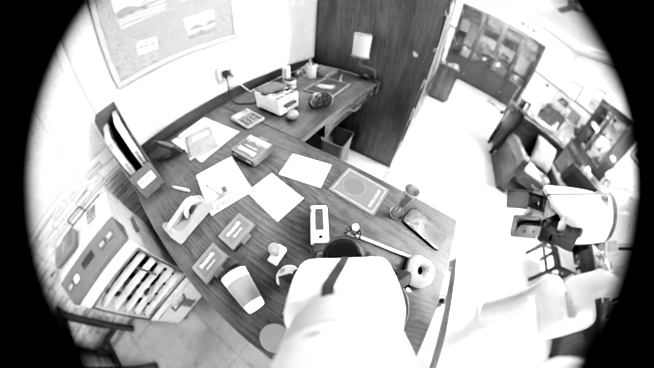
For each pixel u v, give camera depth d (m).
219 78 0.768
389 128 1.459
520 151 1.419
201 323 0.802
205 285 0.363
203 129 0.714
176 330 0.728
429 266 0.415
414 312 0.367
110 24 0.208
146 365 0.458
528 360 0.582
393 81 1.174
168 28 0.417
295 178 0.592
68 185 0.278
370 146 1.693
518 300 0.318
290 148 0.681
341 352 0.052
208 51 0.649
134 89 0.440
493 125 2.844
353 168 0.642
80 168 0.322
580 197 0.115
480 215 1.464
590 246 0.653
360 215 0.529
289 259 0.435
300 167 0.623
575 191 0.129
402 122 1.357
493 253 1.219
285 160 0.641
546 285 0.247
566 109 2.266
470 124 2.628
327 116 0.839
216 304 0.341
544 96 3.037
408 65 1.037
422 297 0.390
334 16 1.021
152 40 0.392
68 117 0.219
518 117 1.602
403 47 0.968
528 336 0.716
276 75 1.113
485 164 1.971
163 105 0.598
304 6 0.930
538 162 1.431
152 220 0.440
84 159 0.332
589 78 1.289
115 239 0.341
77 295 0.187
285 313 0.116
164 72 0.523
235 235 0.438
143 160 0.447
